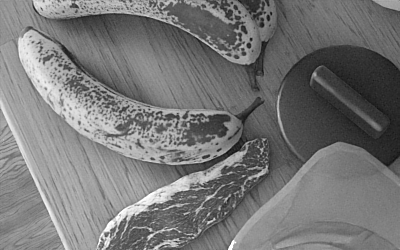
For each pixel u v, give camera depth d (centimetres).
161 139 50.6
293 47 55.5
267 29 53.8
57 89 52.0
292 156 53.3
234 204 51.5
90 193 53.3
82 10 53.9
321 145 50.9
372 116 48.8
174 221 51.3
